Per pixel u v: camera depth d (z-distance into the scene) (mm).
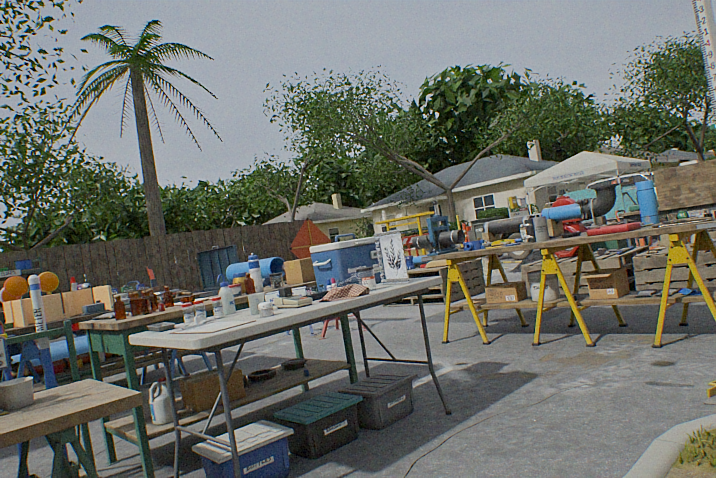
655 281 5274
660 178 6118
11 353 4233
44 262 8988
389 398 2915
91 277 9487
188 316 2444
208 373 3113
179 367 5374
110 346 2732
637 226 3652
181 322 2781
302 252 11879
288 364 3622
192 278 10814
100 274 9600
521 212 19377
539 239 4111
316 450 2584
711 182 5742
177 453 2452
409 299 8463
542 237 4105
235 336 2054
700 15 1352
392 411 2928
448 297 4733
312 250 3143
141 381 4909
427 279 2890
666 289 3435
